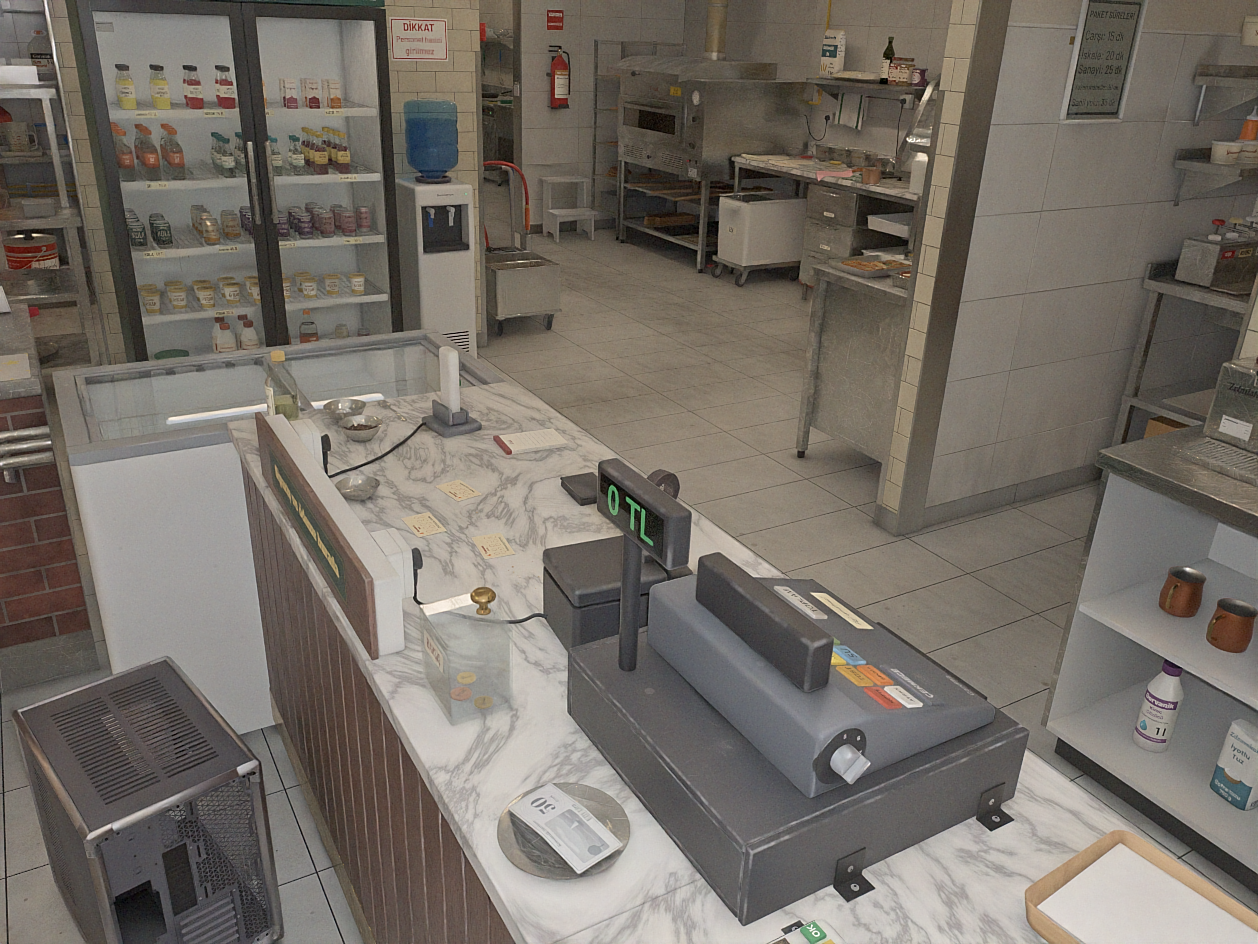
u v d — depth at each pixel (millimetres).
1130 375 4215
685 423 4908
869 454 4211
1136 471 2275
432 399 2444
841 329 4225
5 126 6484
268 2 4262
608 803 1184
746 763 1120
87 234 4688
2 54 6688
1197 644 2379
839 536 3871
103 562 2292
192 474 2320
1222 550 2745
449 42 5197
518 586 1655
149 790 1820
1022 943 1039
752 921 1044
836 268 4200
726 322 6601
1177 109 3807
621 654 1265
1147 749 2575
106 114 4012
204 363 2773
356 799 1795
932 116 6504
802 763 1071
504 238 8846
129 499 2269
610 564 1478
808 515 4029
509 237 8894
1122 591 2596
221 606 2474
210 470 2337
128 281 4272
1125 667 2779
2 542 2638
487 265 6298
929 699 1146
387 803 1573
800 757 1072
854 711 1074
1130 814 2536
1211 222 4182
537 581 1672
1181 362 4455
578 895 1076
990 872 1126
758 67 7691
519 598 1621
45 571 2718
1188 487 2176
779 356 5961
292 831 2384
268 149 4301
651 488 1154
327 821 2127
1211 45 3769
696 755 1129
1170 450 2364
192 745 1935
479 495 1964
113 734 1956
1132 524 2518
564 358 5779
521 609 1591
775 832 1028
